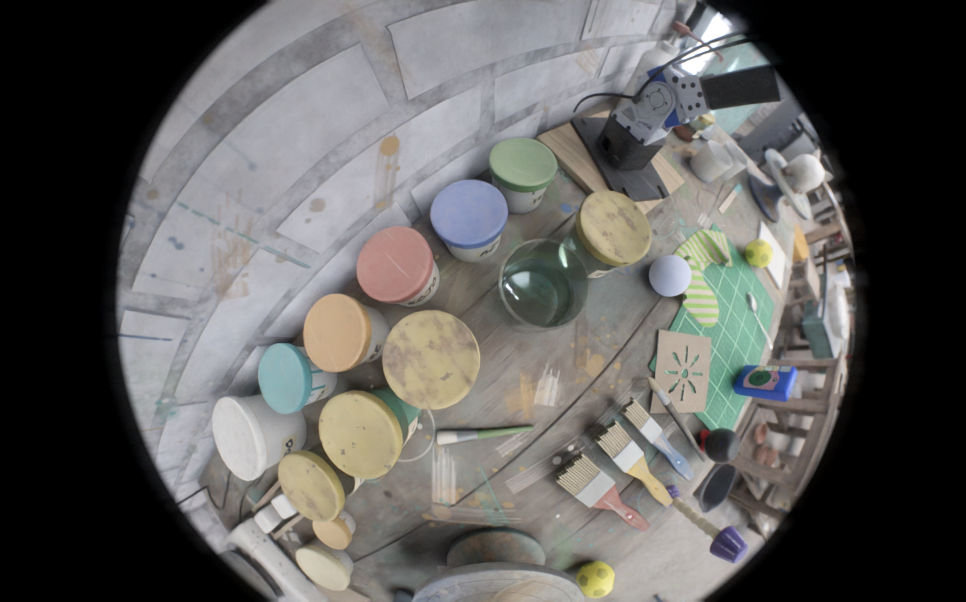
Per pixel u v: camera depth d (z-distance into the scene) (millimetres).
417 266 232
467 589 137
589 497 217
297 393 206
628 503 241
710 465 243
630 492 245
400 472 258
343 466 164
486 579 141
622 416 270
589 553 224
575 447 264
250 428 171
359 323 221
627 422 268
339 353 215
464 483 256
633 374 281
